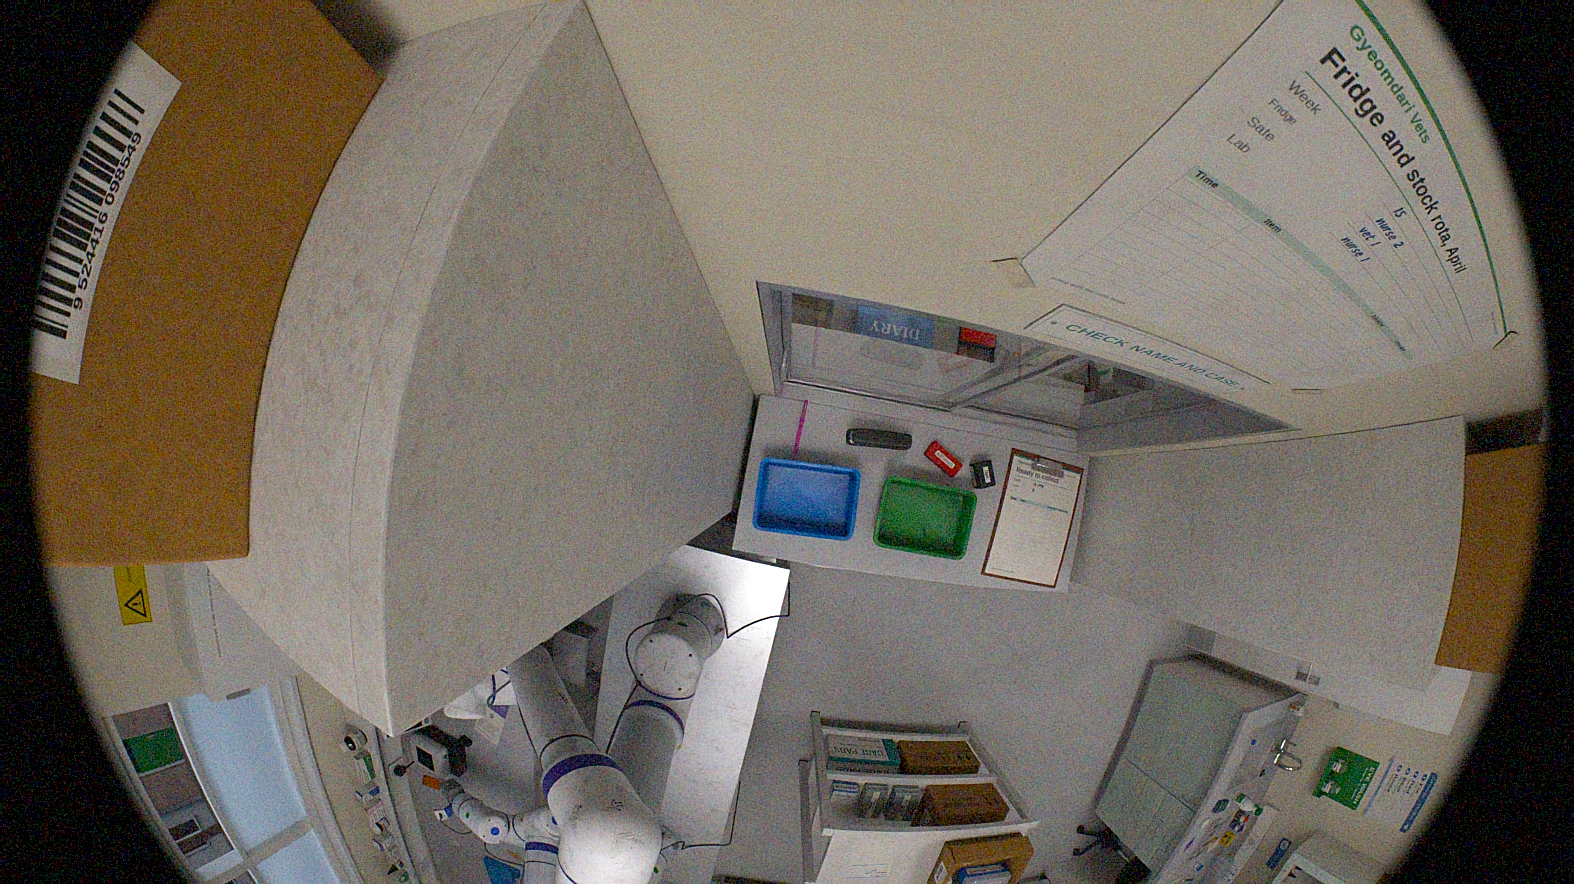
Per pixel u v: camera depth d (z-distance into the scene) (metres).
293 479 0.101
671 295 0.346
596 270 0.215
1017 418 1.076
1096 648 1.976
